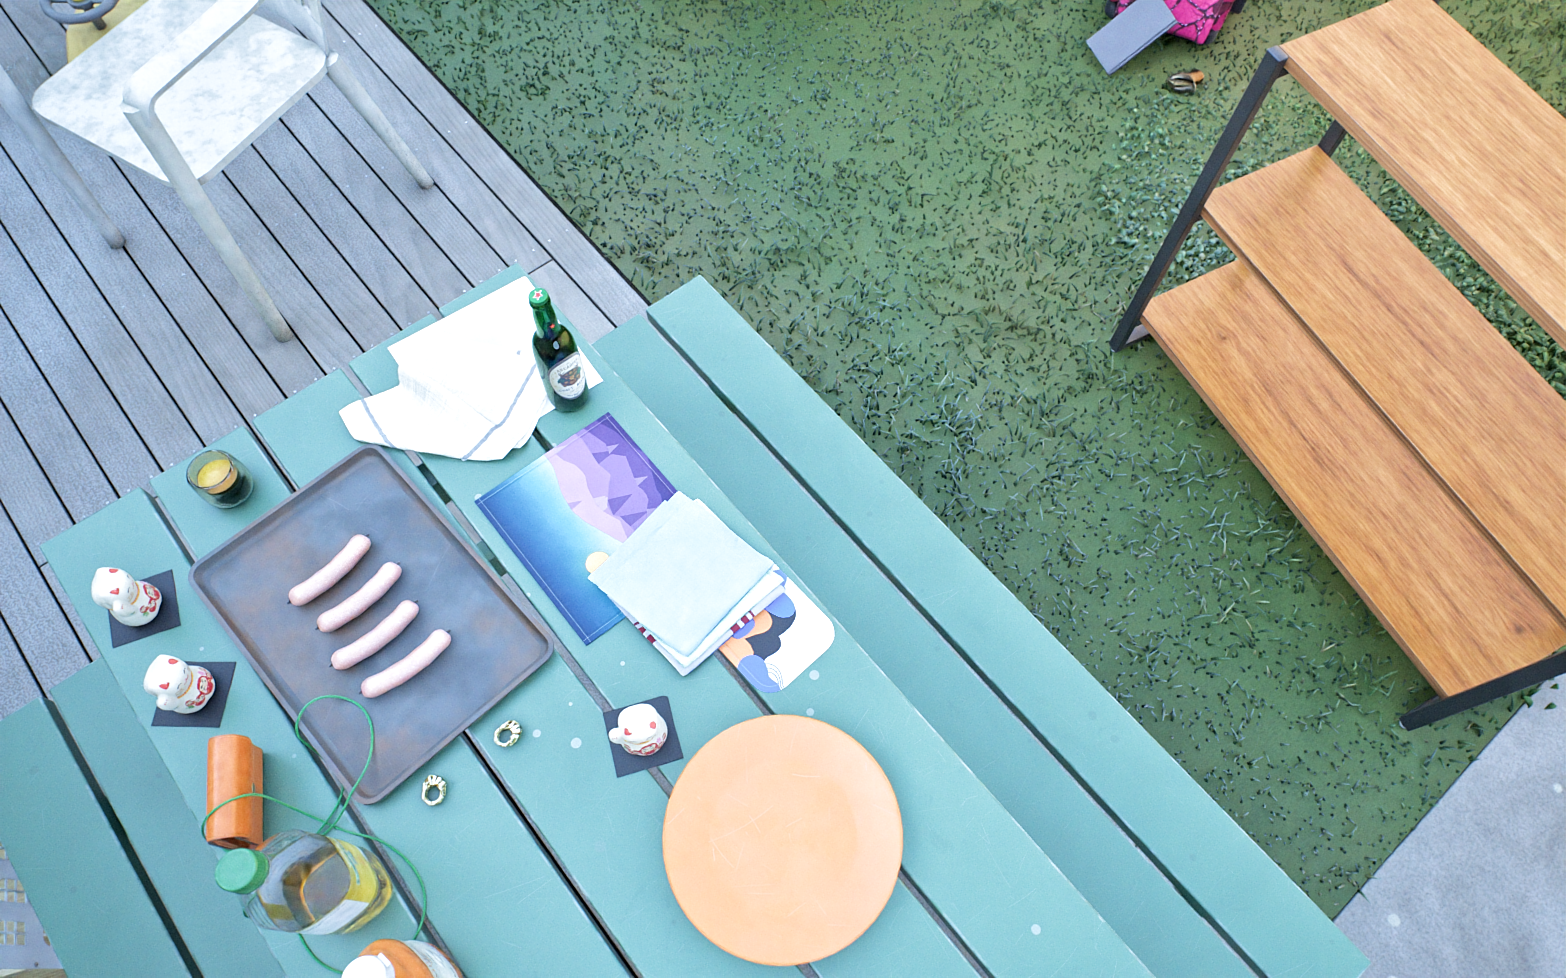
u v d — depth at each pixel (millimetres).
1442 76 1554
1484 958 1777
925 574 1607
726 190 2482
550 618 1261
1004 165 2547
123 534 1297
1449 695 1835
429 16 2729
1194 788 1472
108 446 2152
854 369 2273
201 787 1165
